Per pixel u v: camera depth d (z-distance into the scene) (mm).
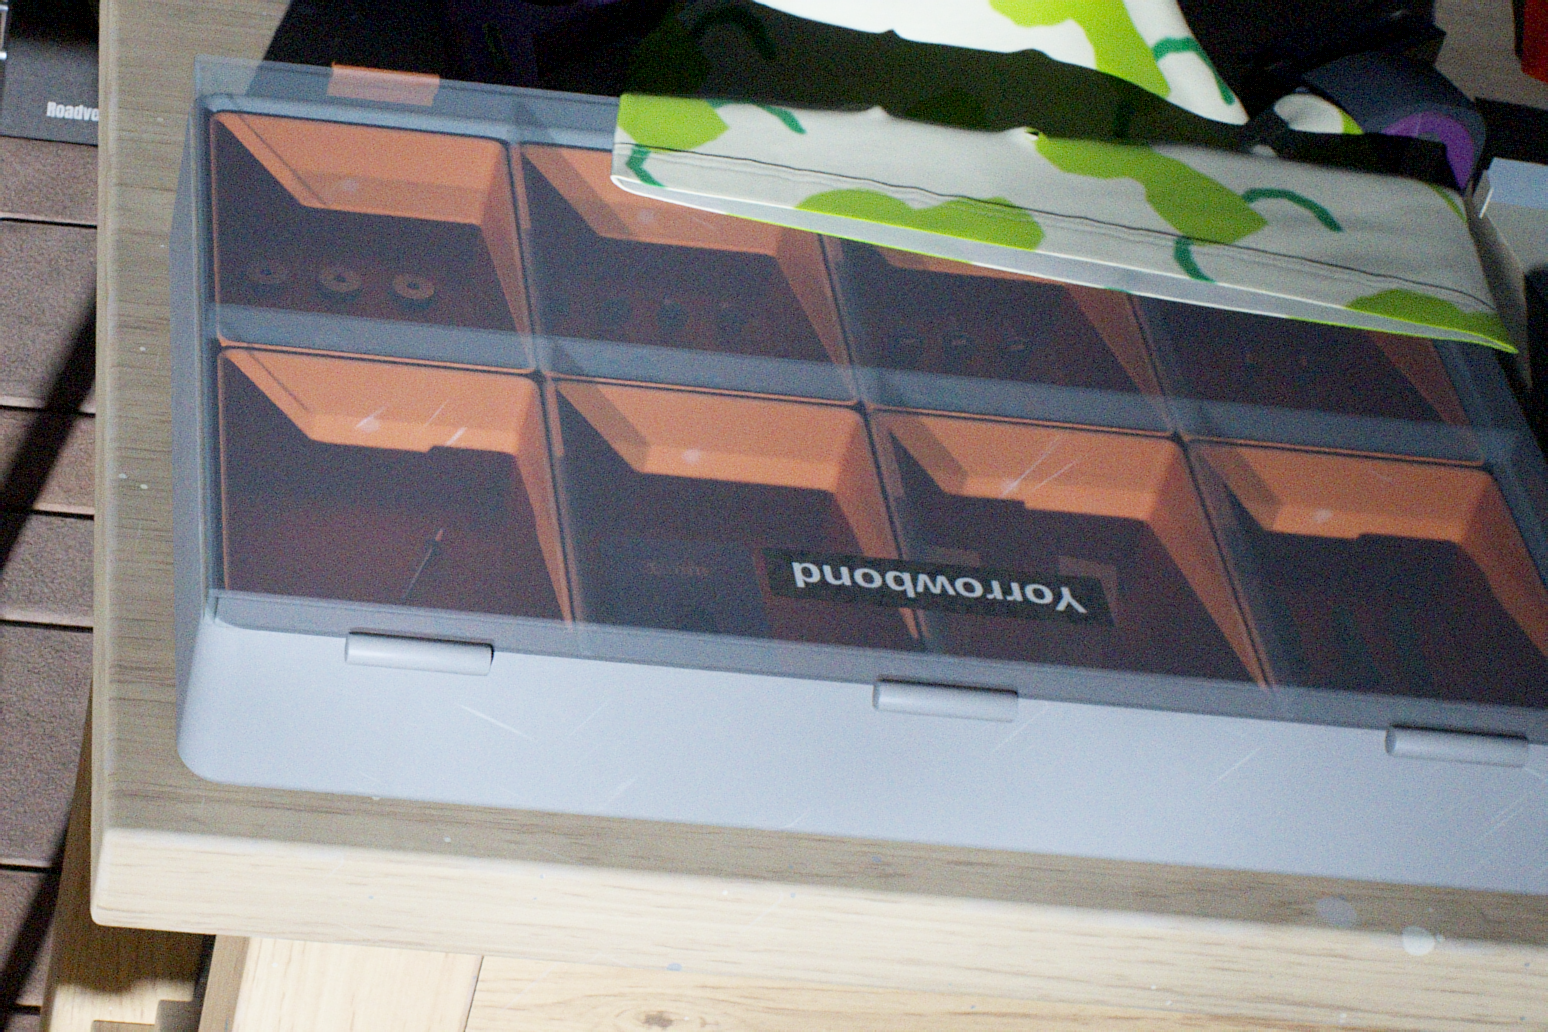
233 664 1064
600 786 1096
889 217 1240
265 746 1083
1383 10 1561
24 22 2882
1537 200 1448
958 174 1267
